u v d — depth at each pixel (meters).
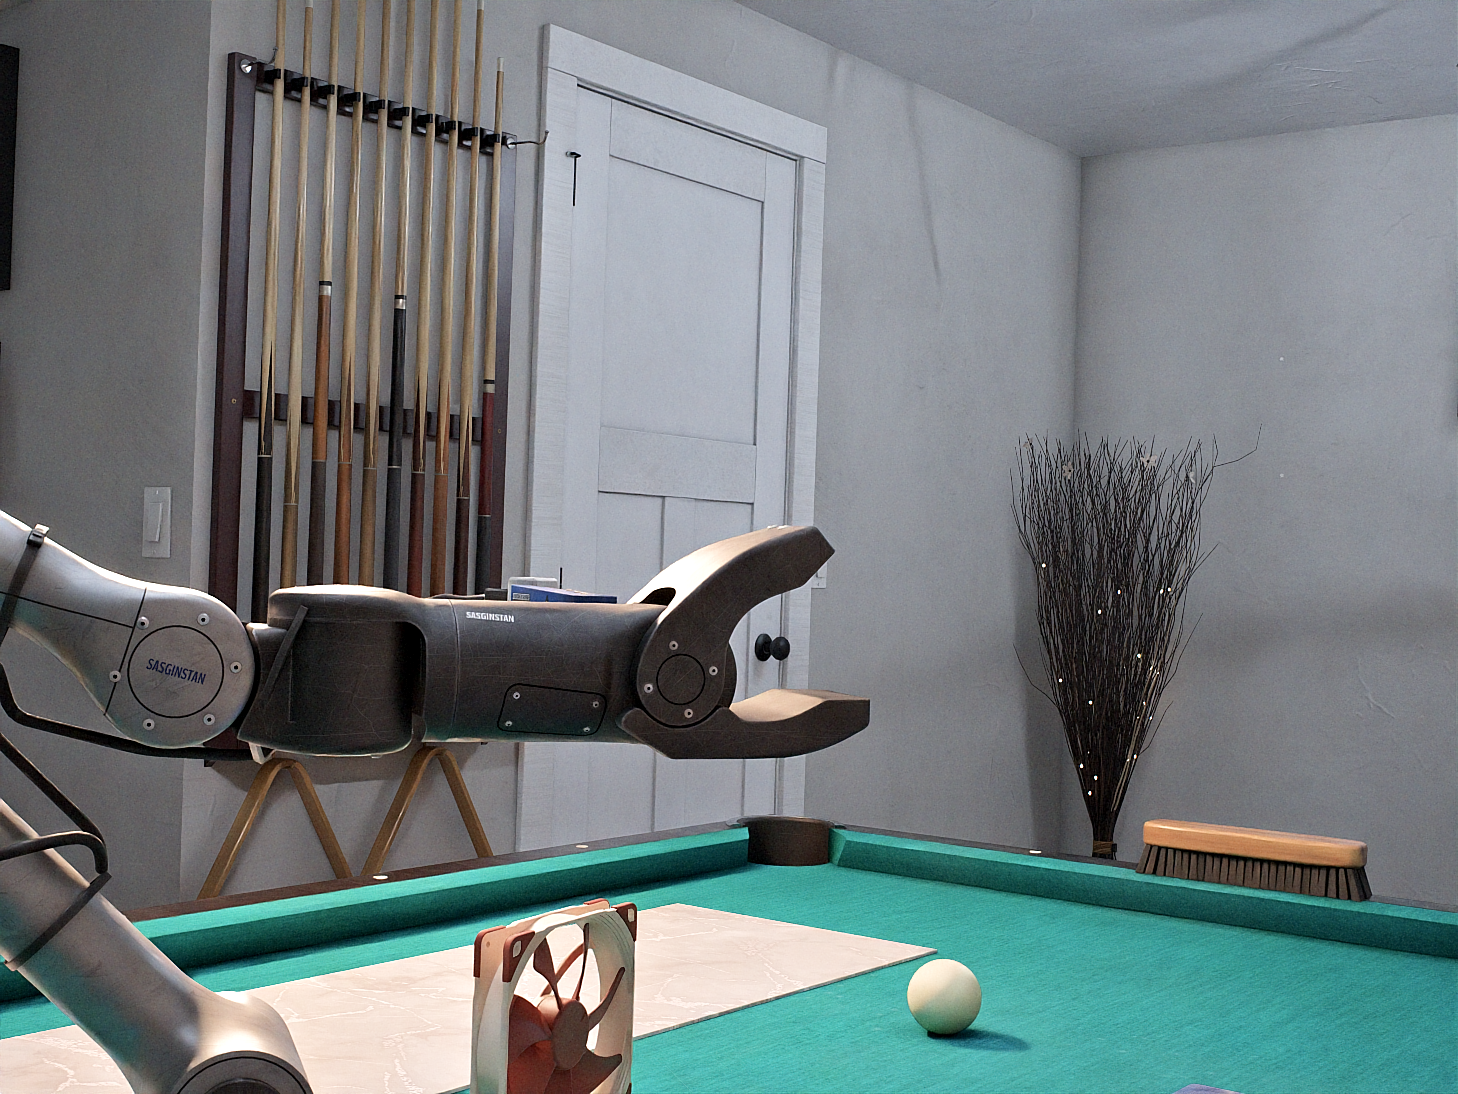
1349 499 4.824
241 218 2.911
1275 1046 1.378
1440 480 4.682
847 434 4.368
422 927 1.718
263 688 0.778
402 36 3.204
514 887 1.808
